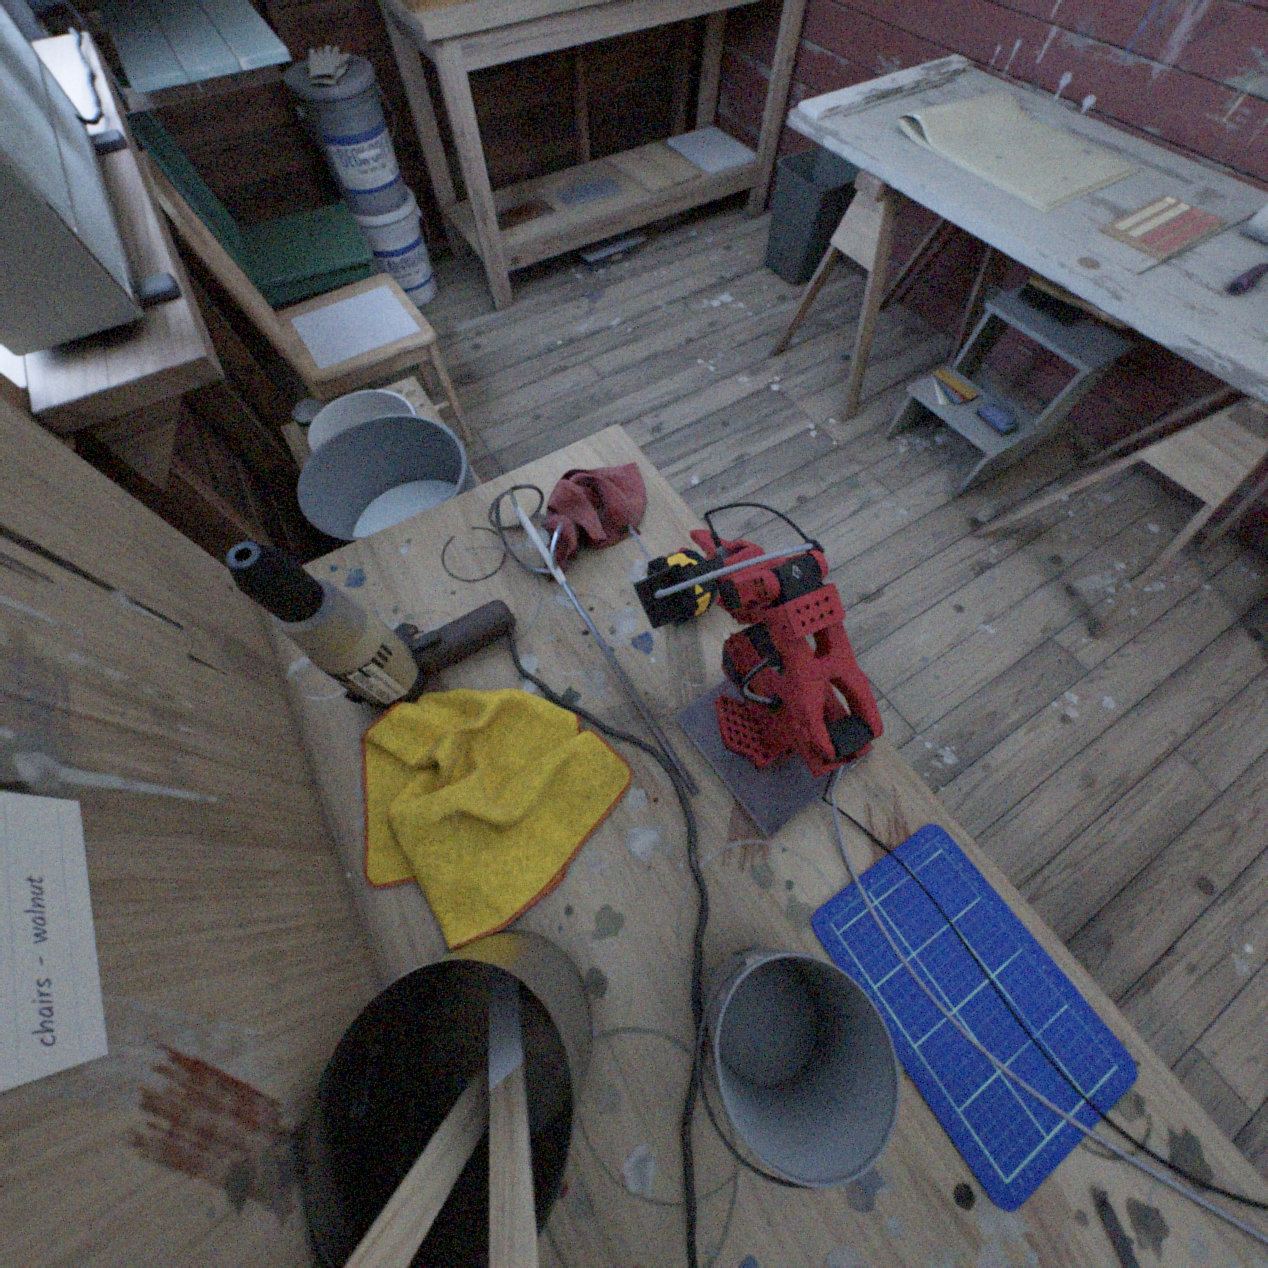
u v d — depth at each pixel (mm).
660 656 596
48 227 390
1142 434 1711
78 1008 223
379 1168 329
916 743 1447
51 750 275
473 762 523
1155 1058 428
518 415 2054
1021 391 2094
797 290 2416
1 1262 166
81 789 279
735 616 469
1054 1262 376
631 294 2414
